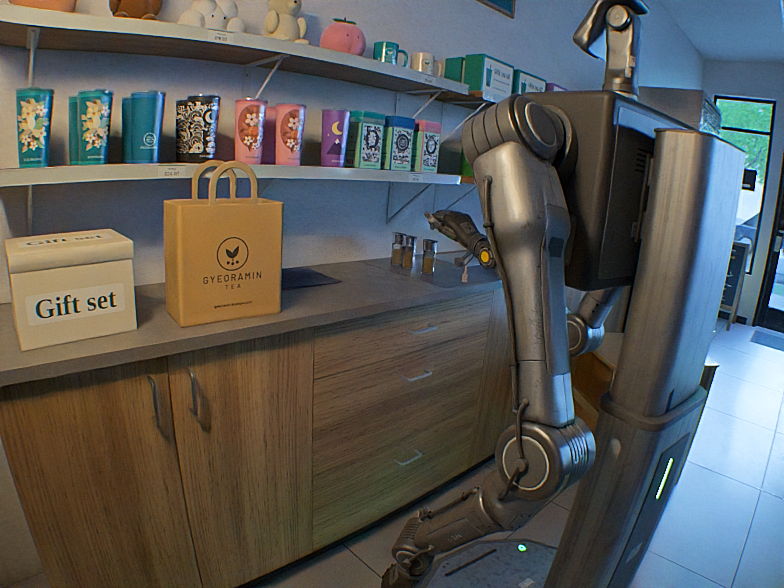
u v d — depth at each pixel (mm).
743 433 2366
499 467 596
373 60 1300
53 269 781
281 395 1162
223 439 1072
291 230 1566
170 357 938
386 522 1686
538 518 1739
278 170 1192
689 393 733
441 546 708
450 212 1432
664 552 1509
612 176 633
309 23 1402
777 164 4178
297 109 1228
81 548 854
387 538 1602
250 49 1093
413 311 1422
